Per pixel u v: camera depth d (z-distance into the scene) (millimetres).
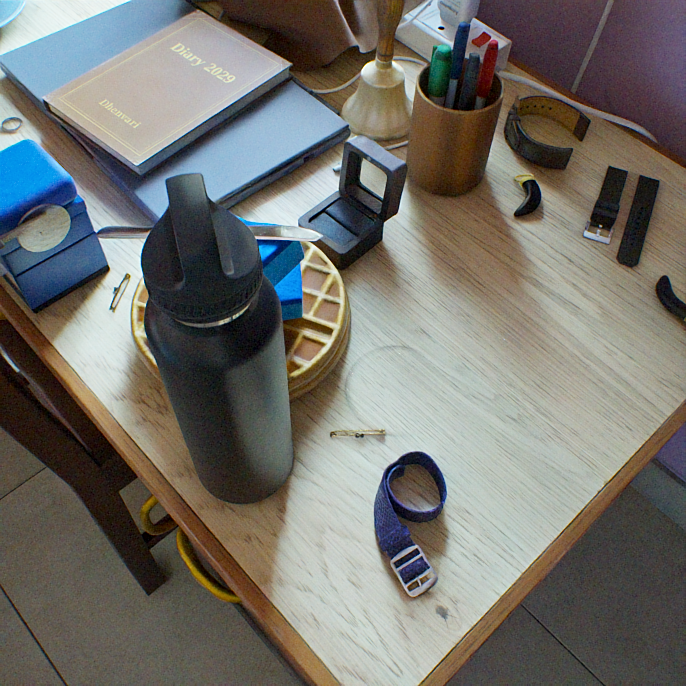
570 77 886
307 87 756
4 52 807
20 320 607
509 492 533
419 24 799
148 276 329
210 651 1101
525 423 565
